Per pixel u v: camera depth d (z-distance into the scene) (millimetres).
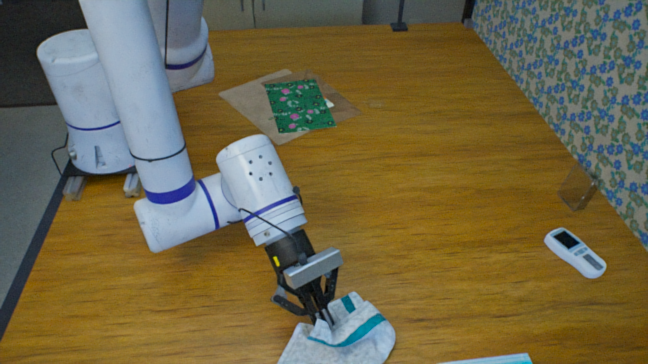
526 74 1490
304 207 1123
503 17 1616
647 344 870
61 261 997
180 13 894
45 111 2678
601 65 1144
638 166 1046
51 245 1029
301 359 825
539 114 1424
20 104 2724
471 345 865
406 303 930
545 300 938
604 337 880
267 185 770
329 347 843
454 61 1664
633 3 1031
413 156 1270
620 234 1070
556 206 1134
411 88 1527
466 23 1858
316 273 725
